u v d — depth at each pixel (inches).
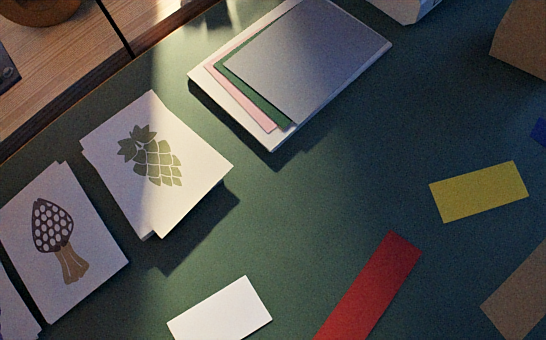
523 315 14.50
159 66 19.62
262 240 16.09
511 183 16.70
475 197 16.50
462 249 15.68
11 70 19.59
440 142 17.58
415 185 16.82
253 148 17.68
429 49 19.63
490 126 17.84
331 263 15.66
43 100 19.13
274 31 19.87
